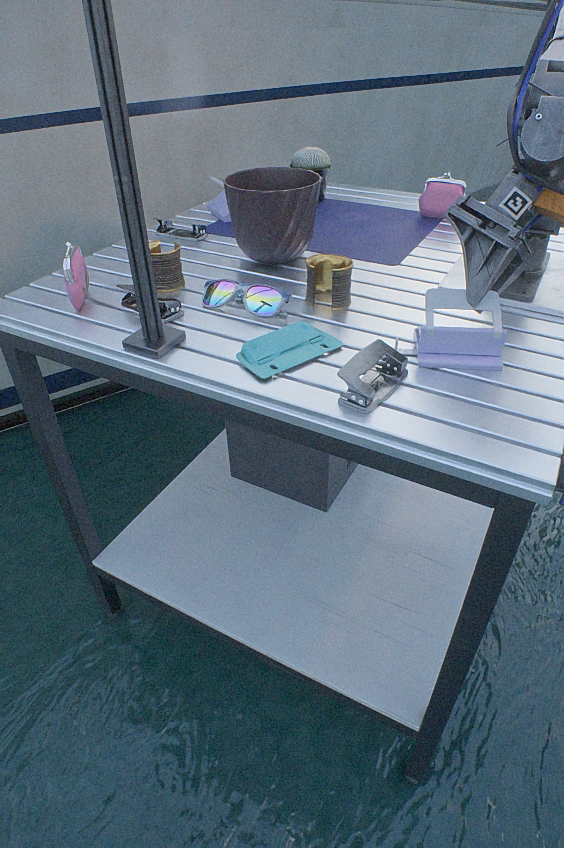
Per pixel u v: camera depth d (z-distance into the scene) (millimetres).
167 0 1164
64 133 1257
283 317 765
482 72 1912
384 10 1482
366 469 1379
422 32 1608
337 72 1540
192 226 1019
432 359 652
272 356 667
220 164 1538
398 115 1792
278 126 1559
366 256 939
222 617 1053
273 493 1318
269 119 1524
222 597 1089
